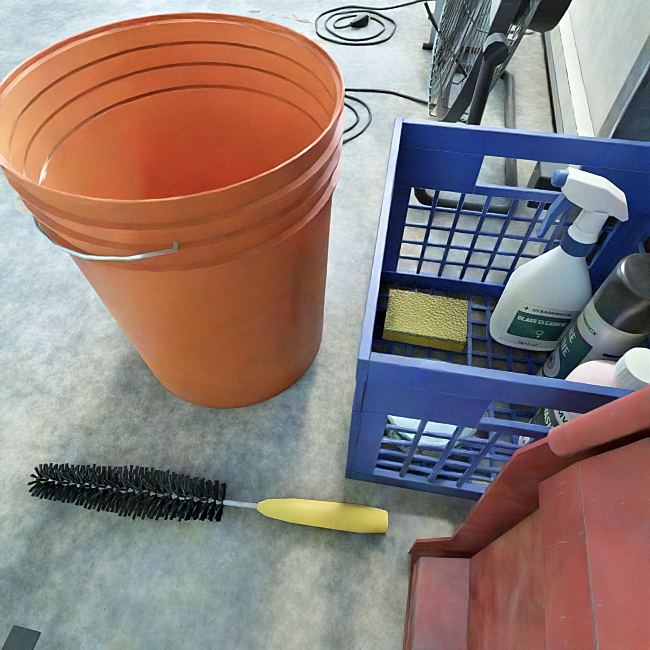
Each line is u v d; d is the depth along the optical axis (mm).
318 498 569
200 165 633
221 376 556
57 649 481
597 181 481
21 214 858
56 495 540
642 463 204
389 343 690
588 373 466
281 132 572
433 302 698
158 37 507
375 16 1342
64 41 464
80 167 522
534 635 278
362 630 492
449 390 369
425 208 634
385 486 578
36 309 733
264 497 570
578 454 256
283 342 549
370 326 373
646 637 177
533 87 1121
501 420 408
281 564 527
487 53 616
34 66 445
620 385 433
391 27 1302
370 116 1035
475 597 409
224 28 505
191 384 580
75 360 680
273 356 558
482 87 675
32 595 509
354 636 489
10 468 589
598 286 684
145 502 537
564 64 1005
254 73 533
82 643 484
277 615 499
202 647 483
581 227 519
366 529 529
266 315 486
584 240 526
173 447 605
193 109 574
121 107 536
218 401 614
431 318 681
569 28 1097
